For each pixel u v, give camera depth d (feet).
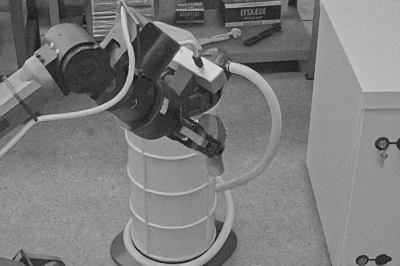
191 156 6.865
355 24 7.347
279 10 10.905
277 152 9.297
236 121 9.827
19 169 9.000
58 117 2.850
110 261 7.784
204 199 7.281
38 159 9.160
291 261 7.796
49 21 12.074
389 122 6.456
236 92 10.386
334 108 7.477
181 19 10.972
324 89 7.932
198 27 10.909
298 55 10.437
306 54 10.444
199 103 6.587
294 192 8.686
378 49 6.900
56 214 8.360
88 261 7.780
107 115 9.925
